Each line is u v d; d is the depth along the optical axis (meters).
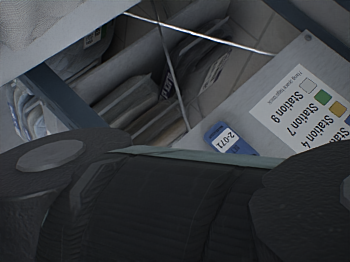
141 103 0.780
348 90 0.757
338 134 0.709
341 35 0.827
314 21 0.834
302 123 0.707
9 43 0.486
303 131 0.700
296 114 0.713
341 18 0.807
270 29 0.939
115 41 1.461
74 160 0.053
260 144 0.674
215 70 0.966
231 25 1.016
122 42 1.431
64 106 0.654
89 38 1.067
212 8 0.895
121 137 0.057
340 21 0.812
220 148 0.631
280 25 0.914
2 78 0.563
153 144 0.748
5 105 1.334
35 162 0.054
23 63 0.573
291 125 0.701
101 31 1.086
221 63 0.962
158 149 0.051
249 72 1.070
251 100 0.711
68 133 0.064
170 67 0.724
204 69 0.903
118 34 1.419
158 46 0.819
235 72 1.108
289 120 0.705
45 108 0.714
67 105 0.655
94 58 1.179
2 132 1.435
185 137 0.656
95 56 1.174
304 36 0.800
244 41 1.017
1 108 1.330
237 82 1.126
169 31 0.808
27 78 0.668
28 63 0.581
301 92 0.737
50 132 0.786
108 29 1.117
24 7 0.434
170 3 1.129
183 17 0.812
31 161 0.054
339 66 0.780
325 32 0.825
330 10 0.812
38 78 0.668
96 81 0.724
